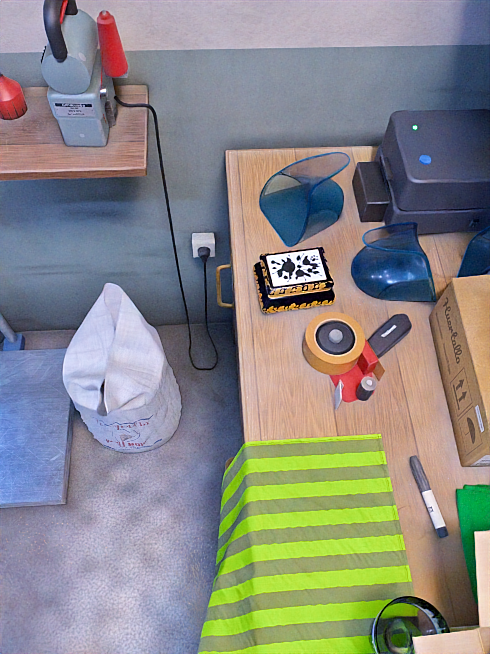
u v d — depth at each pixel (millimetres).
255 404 997
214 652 847
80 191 1422
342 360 987
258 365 1035
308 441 966
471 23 1092
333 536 891
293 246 1171
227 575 917
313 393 1011
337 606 842
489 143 1098
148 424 1590
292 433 973
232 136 1299
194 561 1665
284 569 865
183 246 1650
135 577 1639
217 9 1034
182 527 1711
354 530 896
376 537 892
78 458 1806
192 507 1741
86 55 929
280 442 963
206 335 2038
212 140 1306
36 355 1891
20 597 1606
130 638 1563
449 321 991
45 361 1881
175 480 1780
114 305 1506
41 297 1838
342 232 1193
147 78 1150
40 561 1653
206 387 1938
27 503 1669
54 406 1805
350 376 1027
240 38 1087
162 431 1714
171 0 1013
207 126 1269
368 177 1180
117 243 1617
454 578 867
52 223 1522
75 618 1584
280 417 987
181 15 1039
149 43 1083
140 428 1600
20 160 1045
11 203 1444
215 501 1751
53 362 1880
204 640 868
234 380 1954
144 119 1108
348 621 833
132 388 1406
